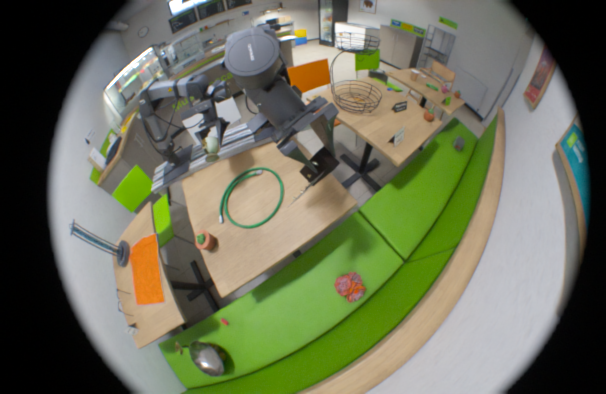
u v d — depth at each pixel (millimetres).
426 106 1643
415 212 877
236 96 2326
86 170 385
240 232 563
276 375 375
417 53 2395
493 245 276
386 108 884
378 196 930
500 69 1132
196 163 673
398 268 746
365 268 754
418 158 1059
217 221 582
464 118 2134
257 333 601
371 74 1447
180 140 1945
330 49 3515
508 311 97
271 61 129
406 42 2215
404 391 124
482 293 199
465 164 1045
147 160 1158
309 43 3962
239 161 713
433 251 549
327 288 717
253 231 565
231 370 467
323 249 805
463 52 1600
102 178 566
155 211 909
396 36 2267
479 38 1061
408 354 213
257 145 746
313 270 759
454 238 453
